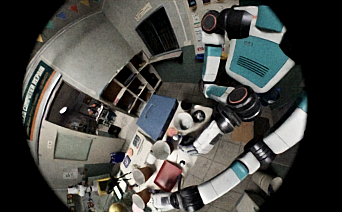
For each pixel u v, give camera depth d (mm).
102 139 1087
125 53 1179
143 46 1121
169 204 82
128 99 1600
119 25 679
